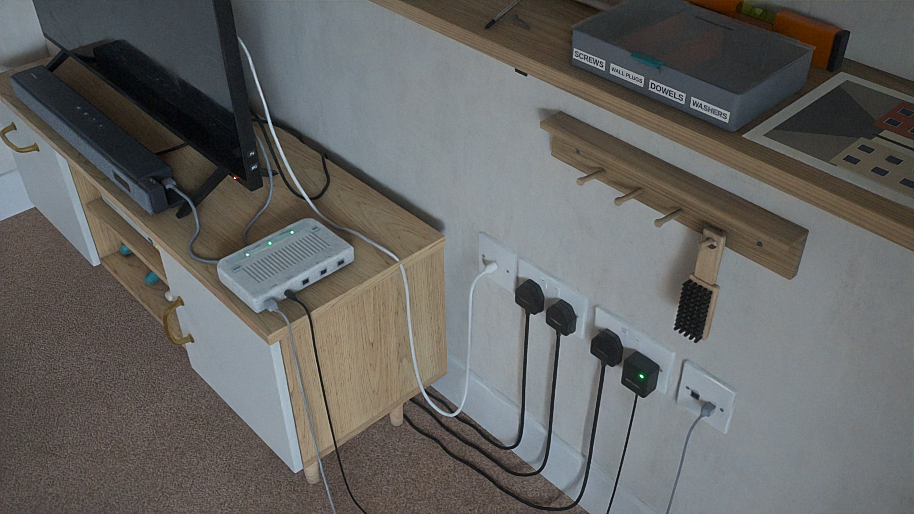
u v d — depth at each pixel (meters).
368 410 1.700
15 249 2.386
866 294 1.062
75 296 2.234
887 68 0.925
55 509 1.743
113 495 1.767
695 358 1.331
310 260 1.505
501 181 1.495
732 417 1.327
